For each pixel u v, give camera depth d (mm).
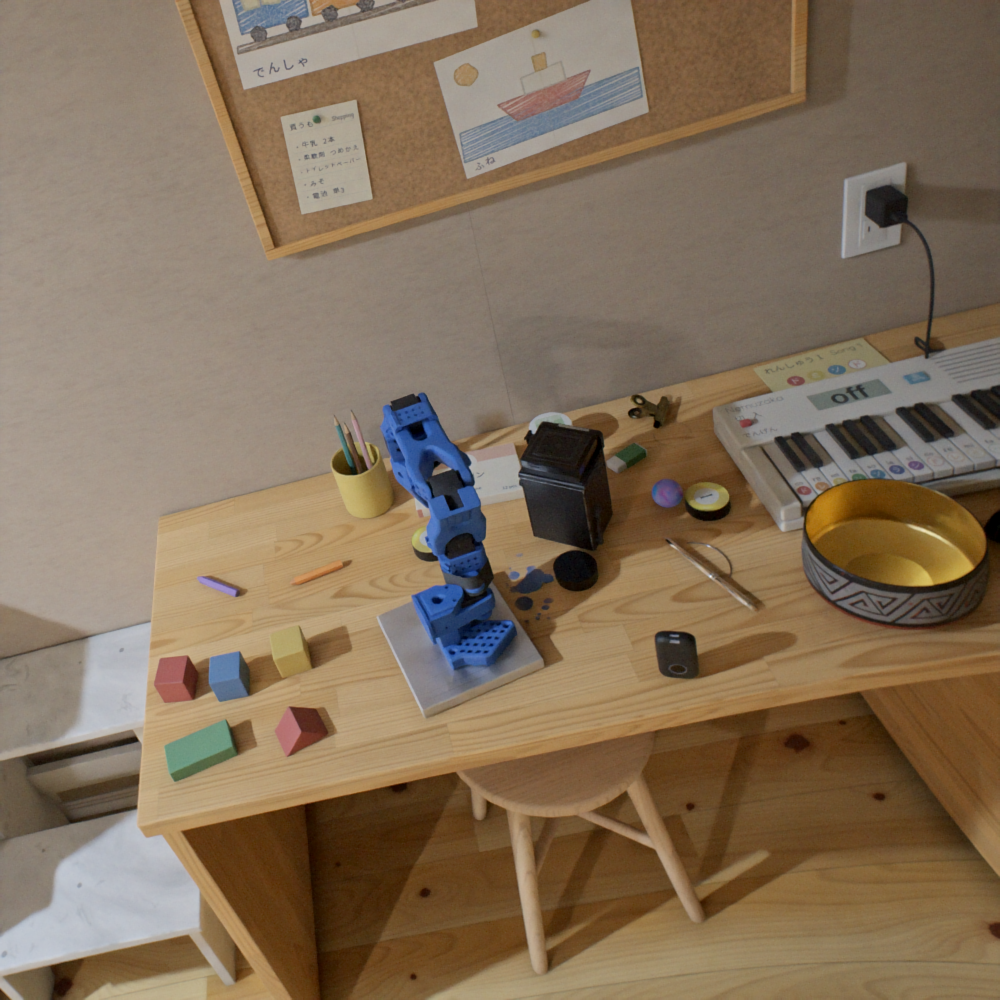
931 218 1281
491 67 1124
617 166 1218
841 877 1517
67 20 1088
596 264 1297
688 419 1350
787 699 1024
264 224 1220
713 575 1133
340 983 1592
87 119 1153
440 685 1114
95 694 1562
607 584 1176
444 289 1308
